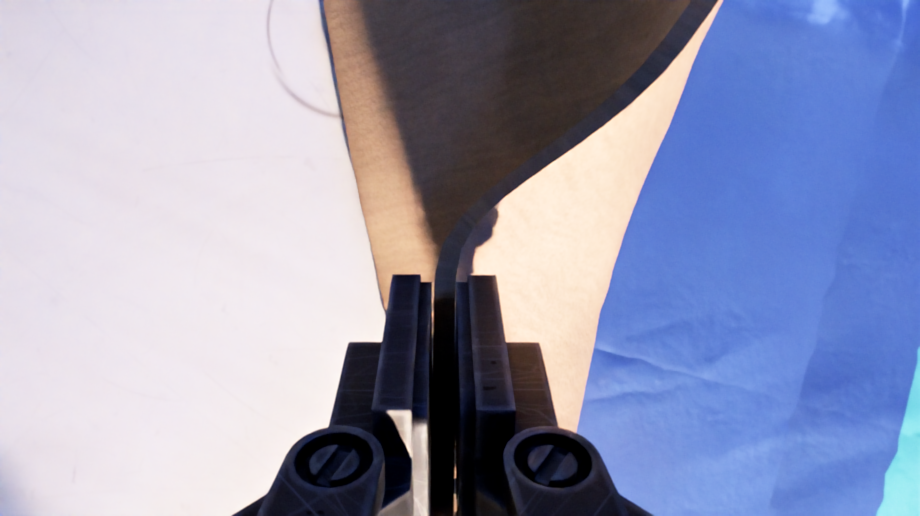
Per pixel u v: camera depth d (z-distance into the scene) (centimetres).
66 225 22.7
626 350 21.9
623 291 22.0
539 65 18.5
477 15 19.3
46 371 22.7
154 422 22.6
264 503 7.6
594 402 22.0
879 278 21.7
